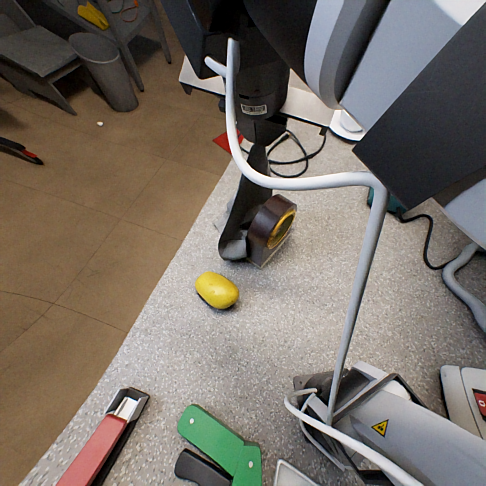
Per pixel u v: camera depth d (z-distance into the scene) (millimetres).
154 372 425
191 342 450
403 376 437
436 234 581
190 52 135
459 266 520
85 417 398
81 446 386
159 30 2318
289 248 548
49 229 1575
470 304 485
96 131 2014
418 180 68
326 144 711
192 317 471
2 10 2069
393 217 599
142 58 2521
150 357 436
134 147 1947
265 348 450
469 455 177
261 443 386
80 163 1846
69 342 1275
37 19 2517
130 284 1427
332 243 558
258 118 229
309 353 449
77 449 385
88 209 1658
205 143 1997
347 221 588
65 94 2181
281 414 404
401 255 551
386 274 528
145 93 2278
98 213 1646
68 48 2001
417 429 200
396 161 70
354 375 311
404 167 69
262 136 298
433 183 66
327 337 463
